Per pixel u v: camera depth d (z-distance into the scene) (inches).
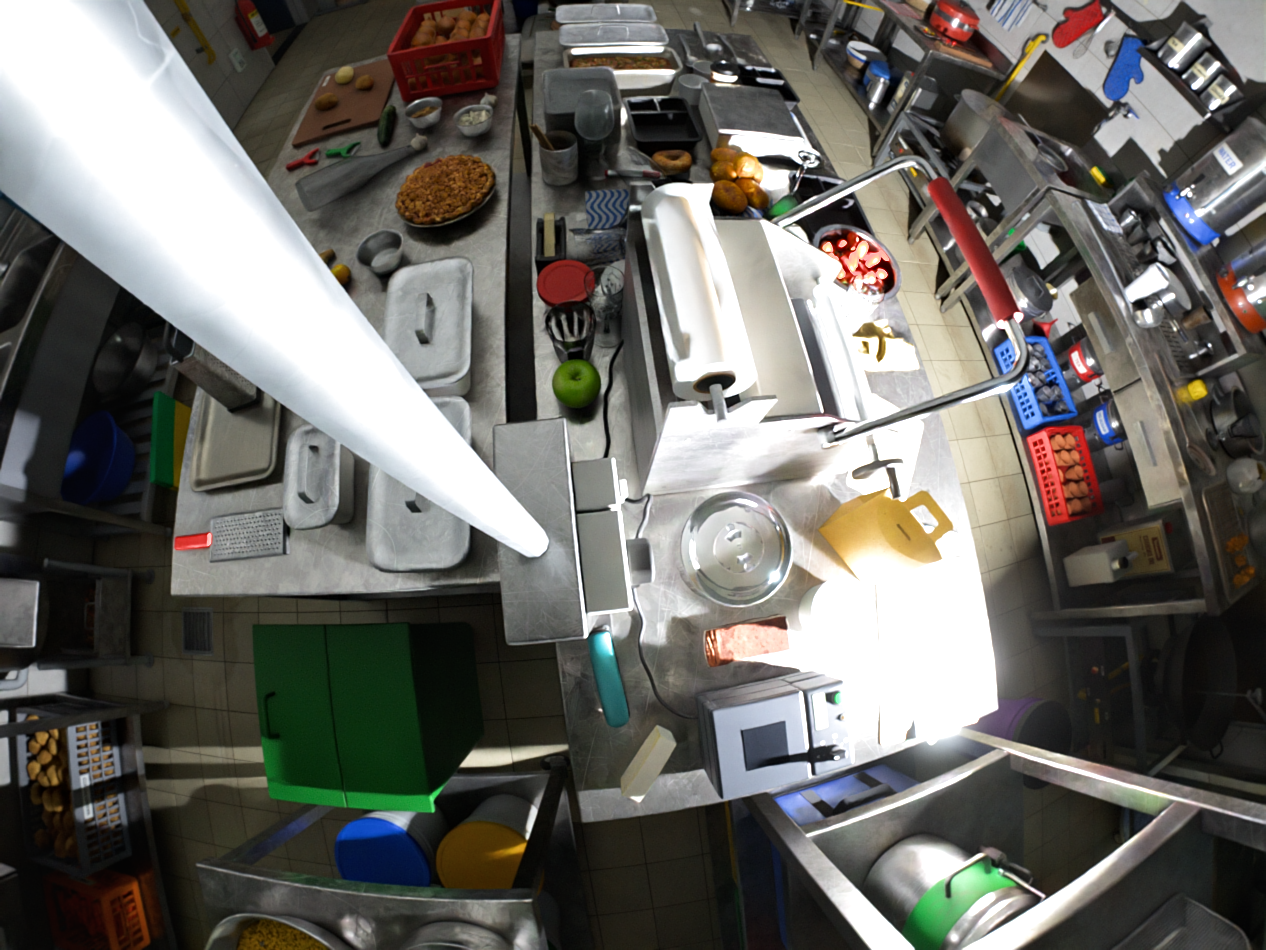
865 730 25.69
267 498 27.41
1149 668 43.99
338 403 3.08
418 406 4.20
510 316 62.03
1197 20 26.49
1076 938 8.58
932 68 83.75
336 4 108.87
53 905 24.62
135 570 53.82
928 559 22.26
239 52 78.82
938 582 28.64
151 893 32.72
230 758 47.75
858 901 14.38
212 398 28.96
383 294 32.60
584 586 14.38
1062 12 45.84
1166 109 36.77
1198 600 32.33
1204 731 34.39
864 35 103.18
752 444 21.00
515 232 66.64
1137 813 46.93
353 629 33.31
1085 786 16.59
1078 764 17.94
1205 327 40.66
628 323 25.98
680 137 39.79
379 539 23.64
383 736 31.00
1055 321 66.07
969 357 75.75
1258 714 31.93
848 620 27.26
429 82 38.80
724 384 16.86
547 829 32.20
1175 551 44.85
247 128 86.99
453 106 40.41
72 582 43.65
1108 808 51.18
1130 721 53.38
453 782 44.64
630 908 47.13
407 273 28.75
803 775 20.47
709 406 26.13
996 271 14.96
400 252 32.35
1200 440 35.83
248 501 27.21
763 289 20.33
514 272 64.29
